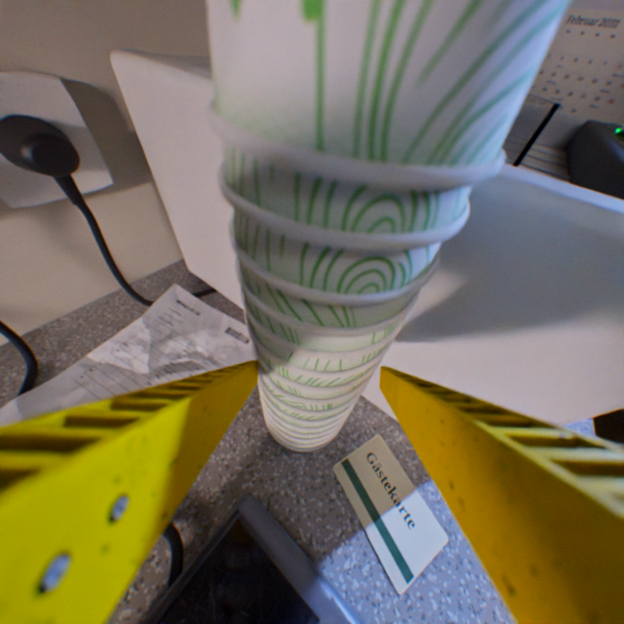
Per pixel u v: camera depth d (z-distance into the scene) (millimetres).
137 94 181
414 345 161
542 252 93
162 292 314
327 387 113
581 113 777
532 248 94
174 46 241
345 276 63
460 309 126
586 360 105
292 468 202
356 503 190
